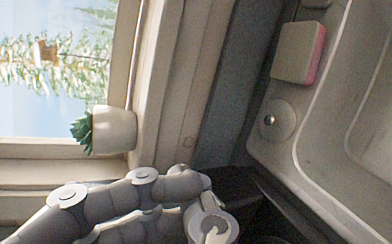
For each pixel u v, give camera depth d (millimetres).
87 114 243
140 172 84
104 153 254
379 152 292
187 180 81
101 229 73
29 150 289
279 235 242
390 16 240
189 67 277
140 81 269
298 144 278
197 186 82
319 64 240
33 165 289
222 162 412
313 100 250
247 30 286
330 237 209
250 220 297
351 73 263
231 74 312
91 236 68
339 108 293
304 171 264
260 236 273
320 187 235
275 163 306
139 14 285
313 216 237
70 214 56
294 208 251
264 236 266
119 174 347
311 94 252
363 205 206
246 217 273
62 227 51
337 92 267
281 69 265
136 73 313
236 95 339
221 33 290
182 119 316
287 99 290
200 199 80
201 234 59
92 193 66
